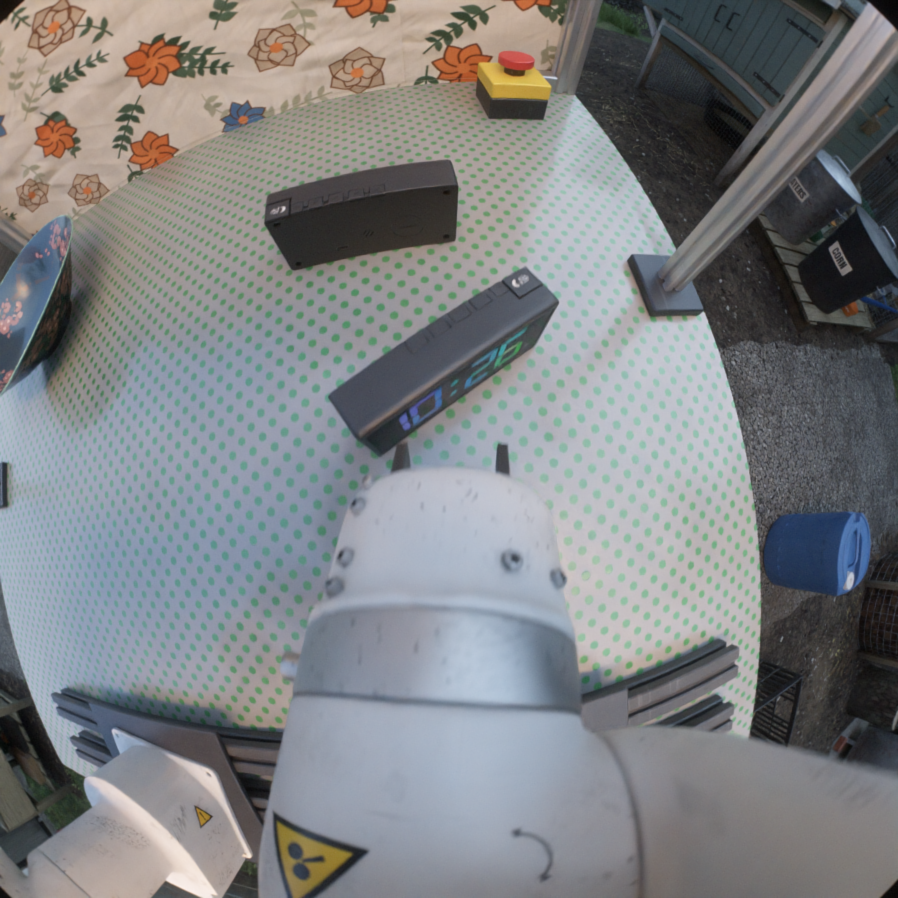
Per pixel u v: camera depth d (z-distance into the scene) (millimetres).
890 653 692
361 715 58
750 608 244
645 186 1237
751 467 1072
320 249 260
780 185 120
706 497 257
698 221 1220
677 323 277
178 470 256
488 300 202
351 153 301
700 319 278
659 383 269
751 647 239
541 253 283
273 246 284
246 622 242
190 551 248
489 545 99
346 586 95
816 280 967
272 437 261
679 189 1247
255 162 302
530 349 268
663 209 1219
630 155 1269
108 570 243
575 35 223
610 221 291
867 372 1154
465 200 291
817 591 764
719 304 1158
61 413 262
